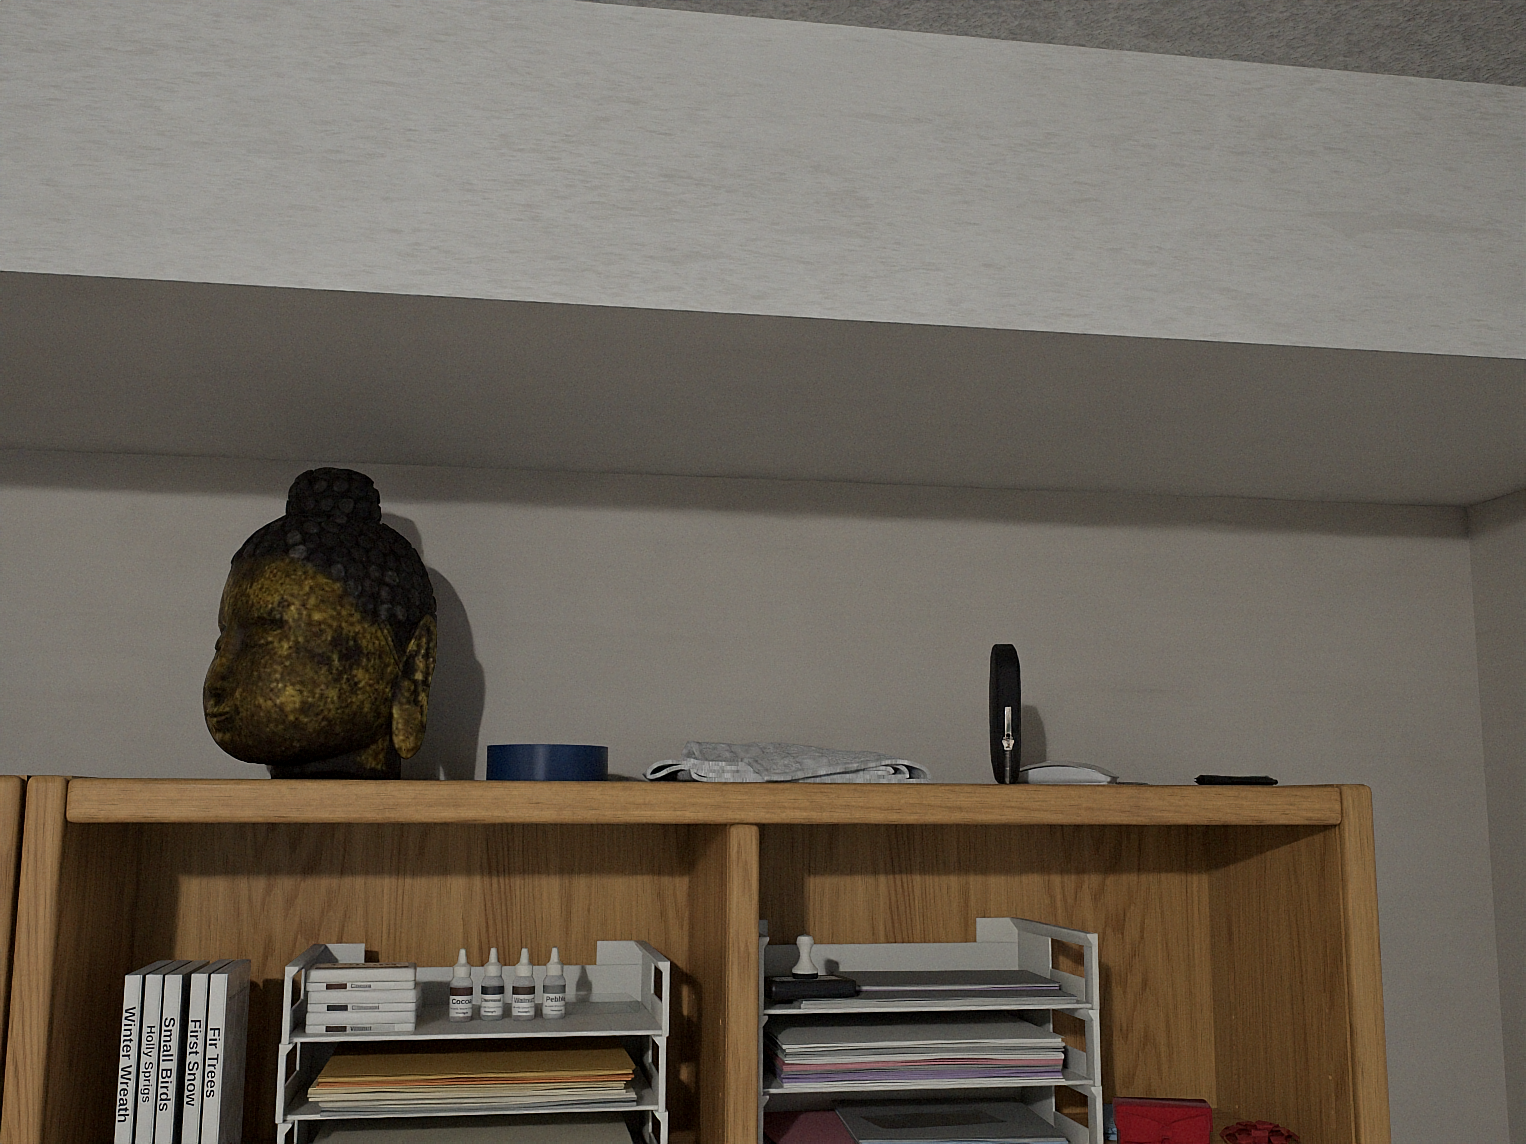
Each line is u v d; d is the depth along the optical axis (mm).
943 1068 1492
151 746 1659
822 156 1245
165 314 1220
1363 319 1306
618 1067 1405
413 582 1537
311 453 1697
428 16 1206
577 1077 1398
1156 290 1277
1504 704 1887
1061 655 1850
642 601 1773
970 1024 1605
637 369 1368
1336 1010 1529
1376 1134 1478
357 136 1182
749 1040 1395
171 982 1344
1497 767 1897
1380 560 1941
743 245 1222
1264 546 1916
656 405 1490
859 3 1231
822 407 1495
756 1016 1401
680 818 1414
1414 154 1339
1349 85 1339
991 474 1791
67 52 1154
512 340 1285
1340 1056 1519
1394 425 1557
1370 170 1329
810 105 1250
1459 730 1924
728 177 1228
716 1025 1469
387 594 1502
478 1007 1571
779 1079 1480
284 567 1464
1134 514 1893
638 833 1708
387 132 1186
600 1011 1539
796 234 1231
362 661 1474
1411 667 1926
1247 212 1303
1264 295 1294
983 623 1839
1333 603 1921
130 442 1649
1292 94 1328
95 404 1494
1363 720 1904
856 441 1633
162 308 1206
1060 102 1289
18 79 1144
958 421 1548
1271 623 1902
